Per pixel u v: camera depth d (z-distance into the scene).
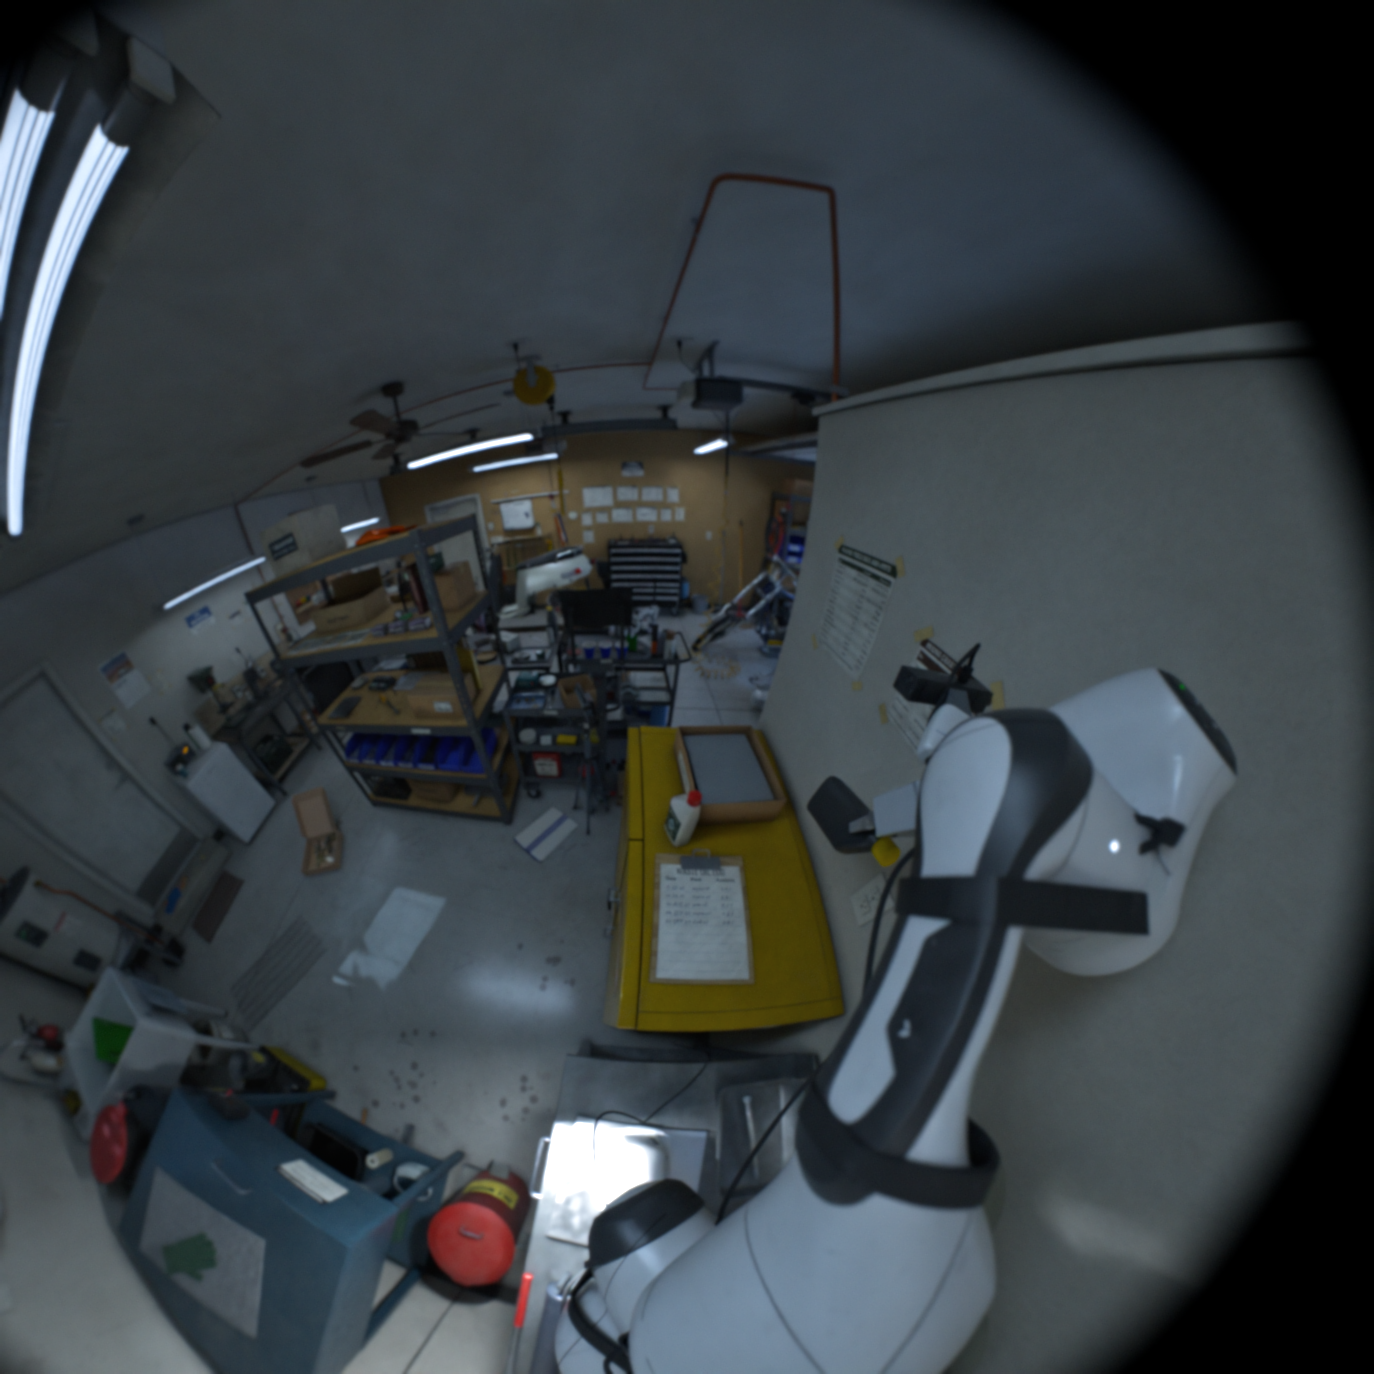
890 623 0.395
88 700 1.083
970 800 0.076
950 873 0.075
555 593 3.769
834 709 0.599
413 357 0.918
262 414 0.878
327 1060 1.023
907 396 0.193
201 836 2.026
